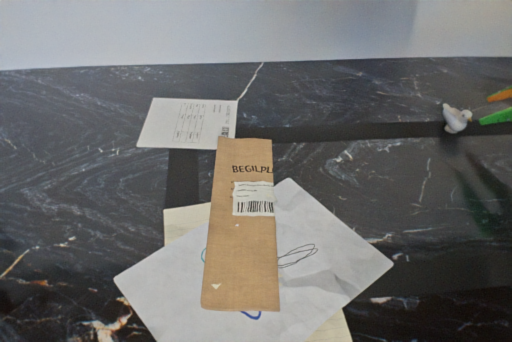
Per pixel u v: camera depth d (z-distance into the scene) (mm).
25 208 421
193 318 336
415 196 449
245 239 391
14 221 407
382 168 481
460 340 328
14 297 346
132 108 559
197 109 561
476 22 661
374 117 559
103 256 380
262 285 355
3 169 463
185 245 390
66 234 398
